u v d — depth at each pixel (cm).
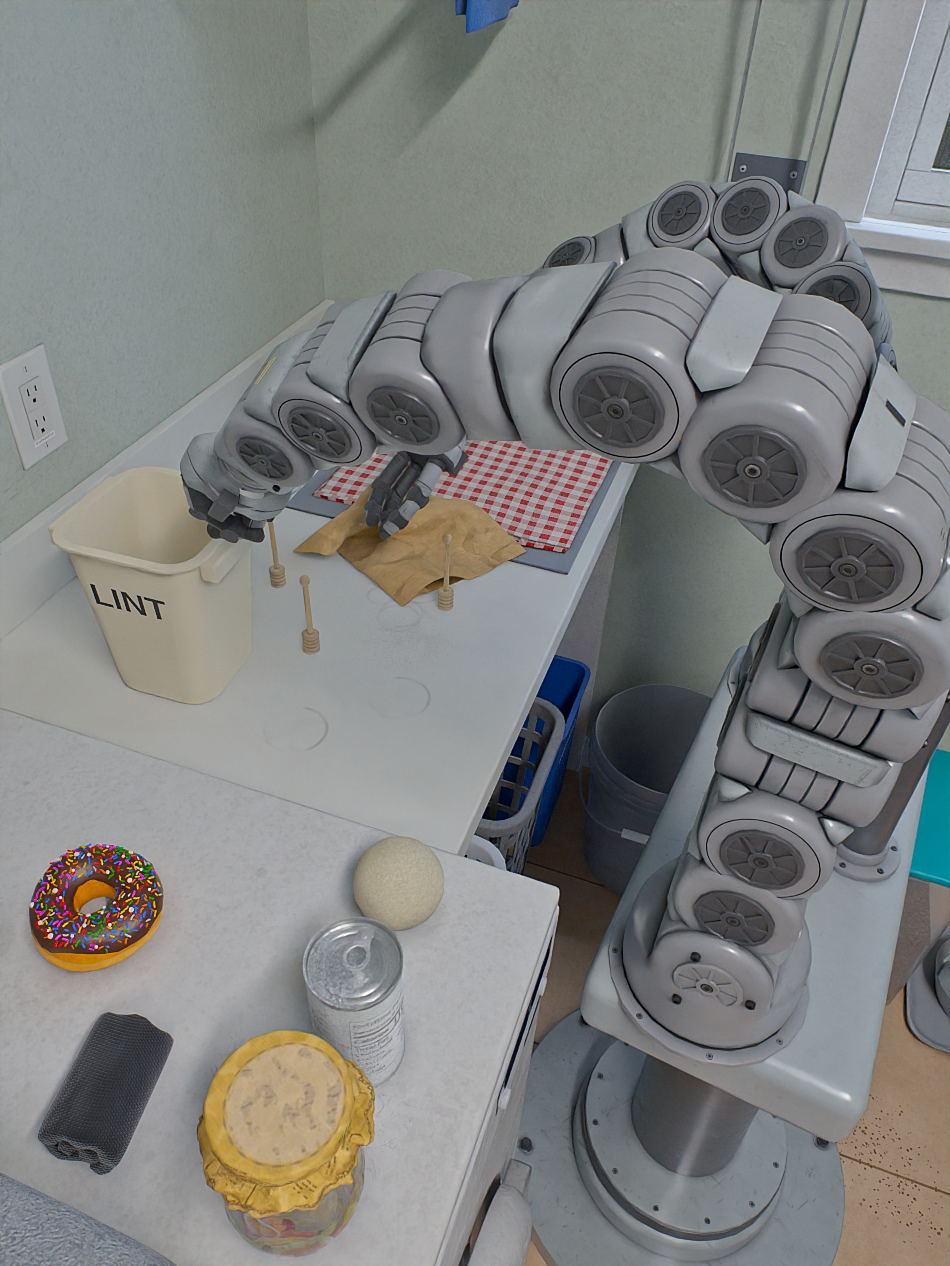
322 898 80.0
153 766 90.6
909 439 49.2
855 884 96.9
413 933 77.8
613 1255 142.1
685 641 193.0
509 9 129.2
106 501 101.1
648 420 48.4
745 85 126.9
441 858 83.6
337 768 99.8
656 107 137.2
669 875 88.3
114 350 123.0
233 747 101.6
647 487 174.8
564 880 198.9
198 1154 64.2
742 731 65.2
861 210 134.7
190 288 135.1
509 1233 86.3
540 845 205.6
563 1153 152.9
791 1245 143.9
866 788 63.2
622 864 188.8
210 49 126.3
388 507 116.9
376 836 85.2
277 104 144.3
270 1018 71.8
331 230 165.9
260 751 101.3
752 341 46.4
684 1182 141.5
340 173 159.2
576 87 139.2
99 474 124.3
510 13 136.4
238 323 149.1
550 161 146.6
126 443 130.0
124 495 103.8
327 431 60.9
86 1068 63.2
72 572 122.7
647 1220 138.9
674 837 100.7
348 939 64.2
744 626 185.8
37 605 118.0
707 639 190.8
